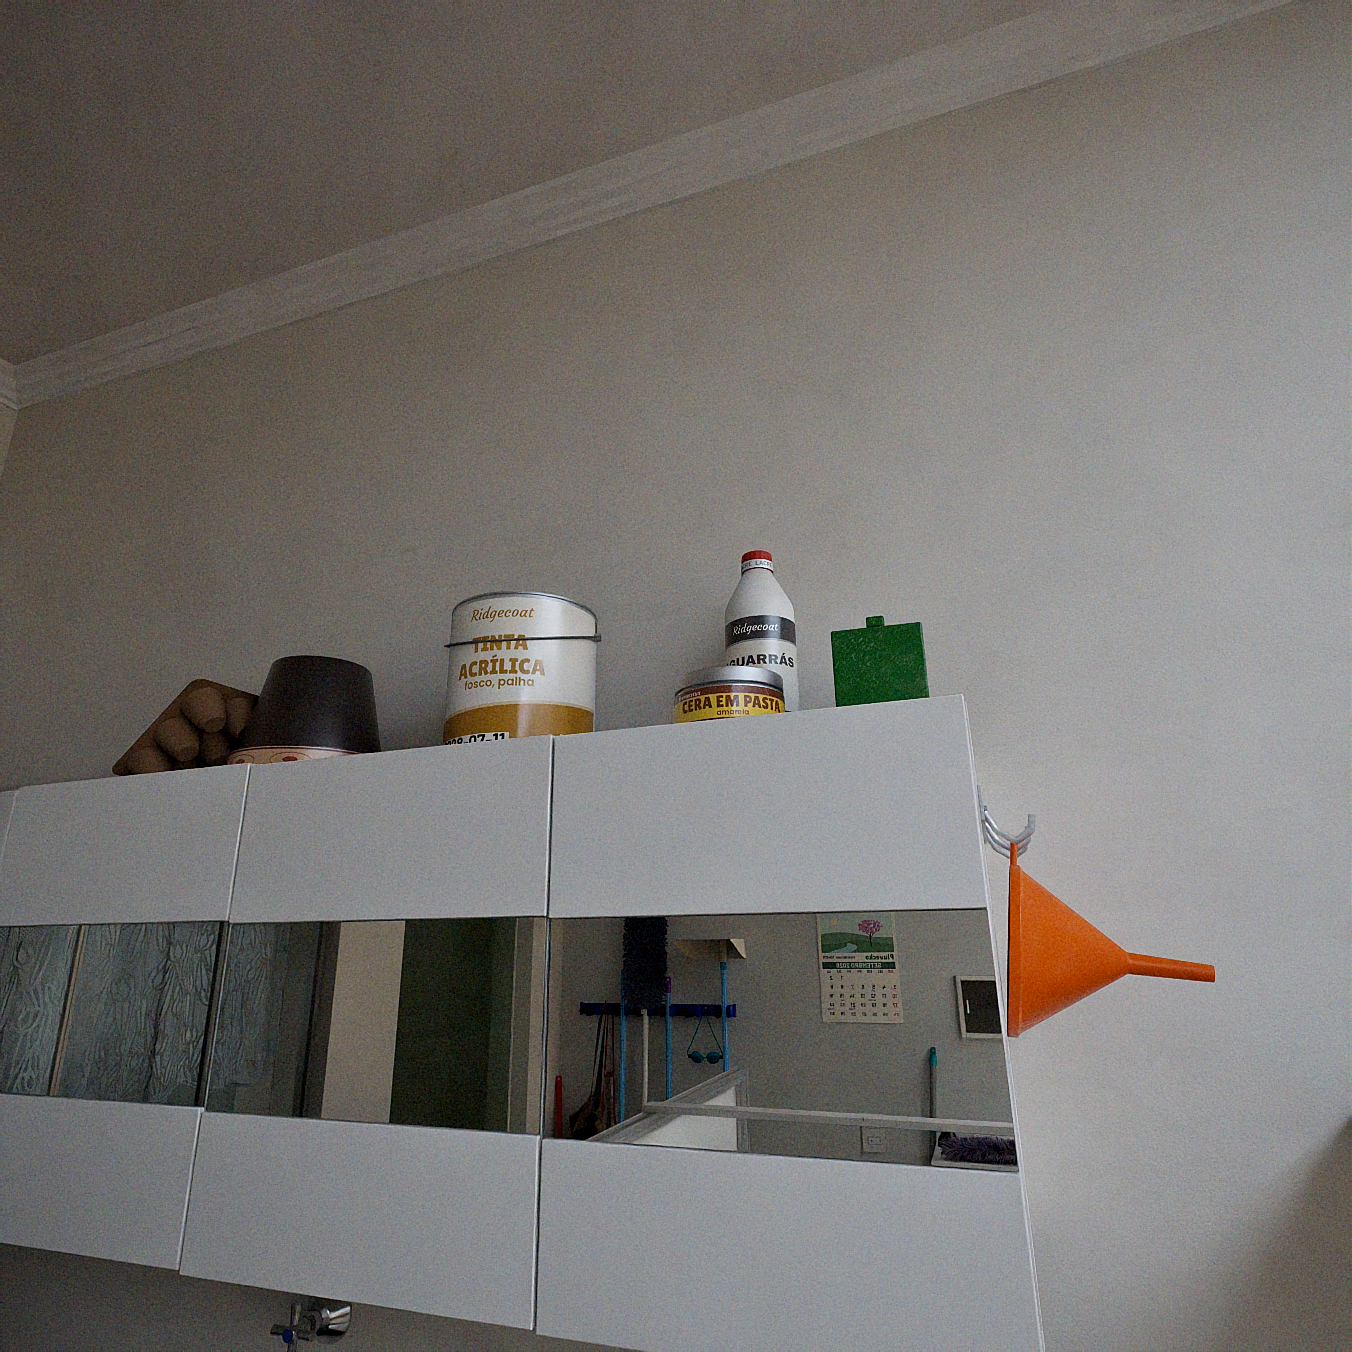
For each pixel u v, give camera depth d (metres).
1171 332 0.934
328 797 0.807
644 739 0.708
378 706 1.175
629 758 0.708
